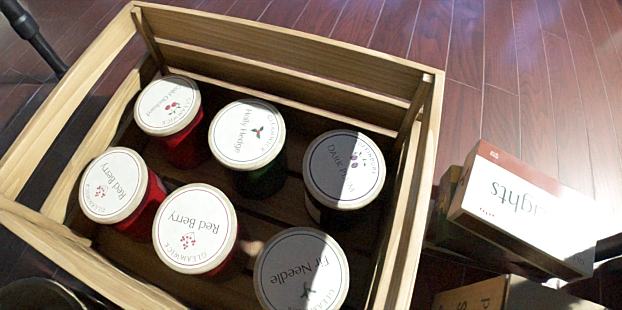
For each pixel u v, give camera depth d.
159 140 0.372
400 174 0.344
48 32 0.632
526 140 0.490
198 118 0.387
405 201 0.310
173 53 0.412
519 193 0.281
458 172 0.335
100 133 0.358
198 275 0.300
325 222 0.374
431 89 0.289
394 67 0.305
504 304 0.215
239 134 0.353
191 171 0.444
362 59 0.312
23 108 0.517
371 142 0.350
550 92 0.547
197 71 0.430
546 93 0.546
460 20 0.641
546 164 0.468
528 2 0.701
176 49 0.402
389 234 0.299
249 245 0.379
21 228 0.210
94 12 0.661
